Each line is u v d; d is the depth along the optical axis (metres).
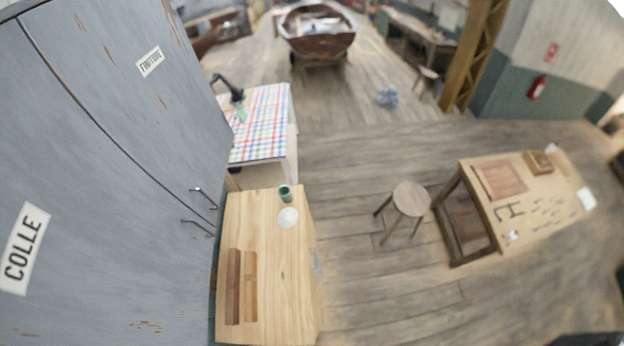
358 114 2.976
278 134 1.672
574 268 1.263
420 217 1.494
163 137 0.396
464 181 1.394
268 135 1.677
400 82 3.491
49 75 0.119
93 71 0.195
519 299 1.303
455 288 1.517
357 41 4.948
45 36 0.095
